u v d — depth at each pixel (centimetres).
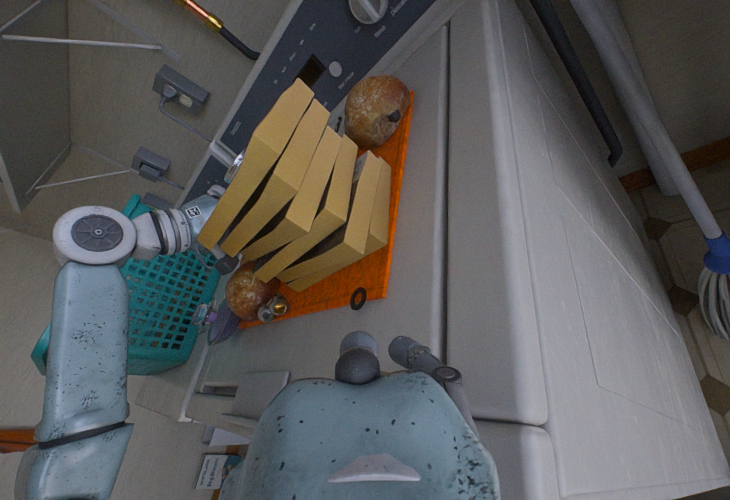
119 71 84.4
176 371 79.4
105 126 103.0
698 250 83.9
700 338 76.9
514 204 23.4
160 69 79.7
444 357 22.2
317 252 32.3
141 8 69.9
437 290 24.4
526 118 33.7
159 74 79.0
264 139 24.0
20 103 73.0
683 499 68.8
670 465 32.2
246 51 71.0
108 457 29.1
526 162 28.8
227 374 50.8
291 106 28.1
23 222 174.9
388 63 53.9
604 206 52.2
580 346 24.1
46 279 189.1
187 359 75.9
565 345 22.0
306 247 32.8
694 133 81.9
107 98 92.8
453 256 24.4
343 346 13.7
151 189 132.3
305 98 30.1
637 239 72.2
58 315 29.6
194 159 112.5
